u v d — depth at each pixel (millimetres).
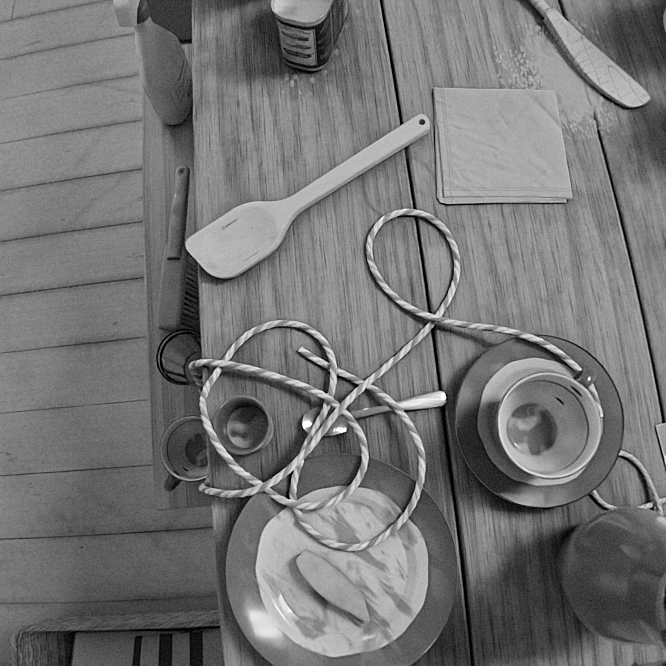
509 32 644
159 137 969
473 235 591
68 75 1536
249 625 501
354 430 534
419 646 491
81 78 1531
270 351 574
